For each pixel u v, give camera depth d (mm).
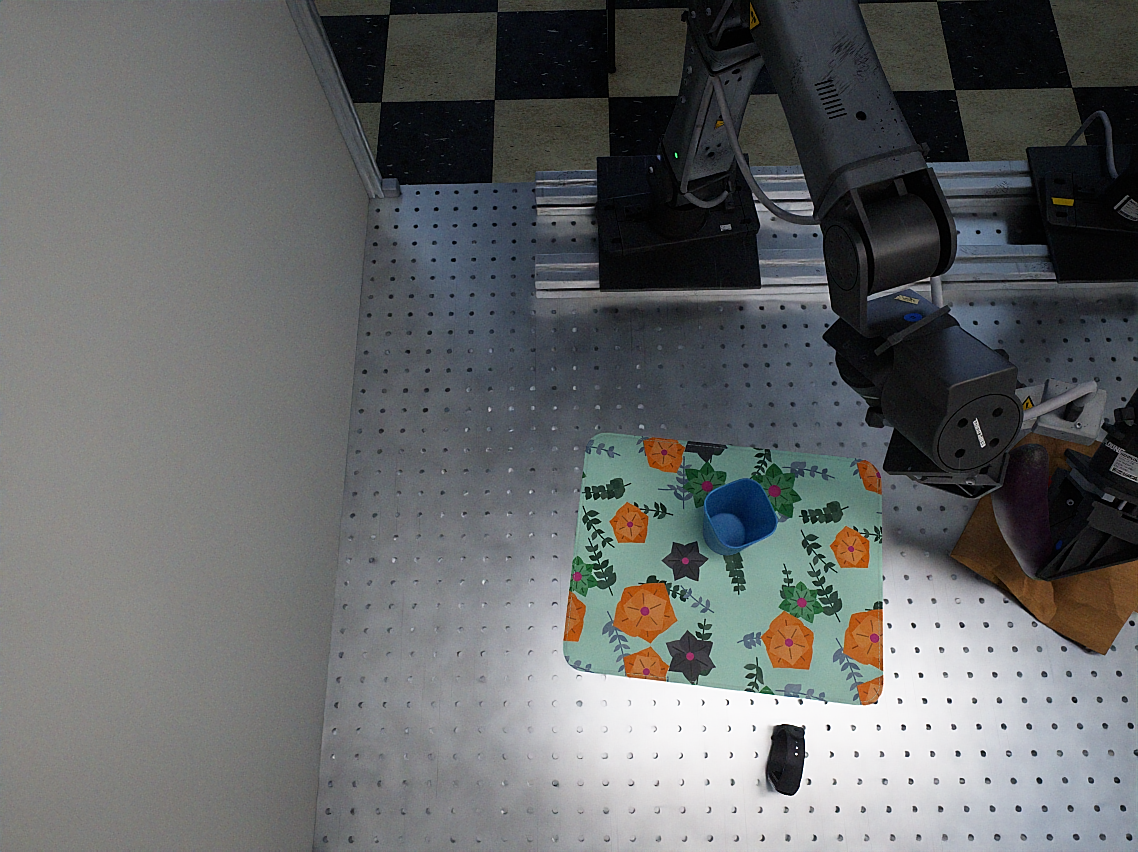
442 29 2254
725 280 953
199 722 574
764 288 983
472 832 806
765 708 837
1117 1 2222
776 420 942
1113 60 2156
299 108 799
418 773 825
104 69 471
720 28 614
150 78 521
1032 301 984
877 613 862
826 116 512
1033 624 865
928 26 2211
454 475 930
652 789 814
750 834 798
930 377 479
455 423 951
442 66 2211
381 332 994
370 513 918
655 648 856
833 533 892
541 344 982
